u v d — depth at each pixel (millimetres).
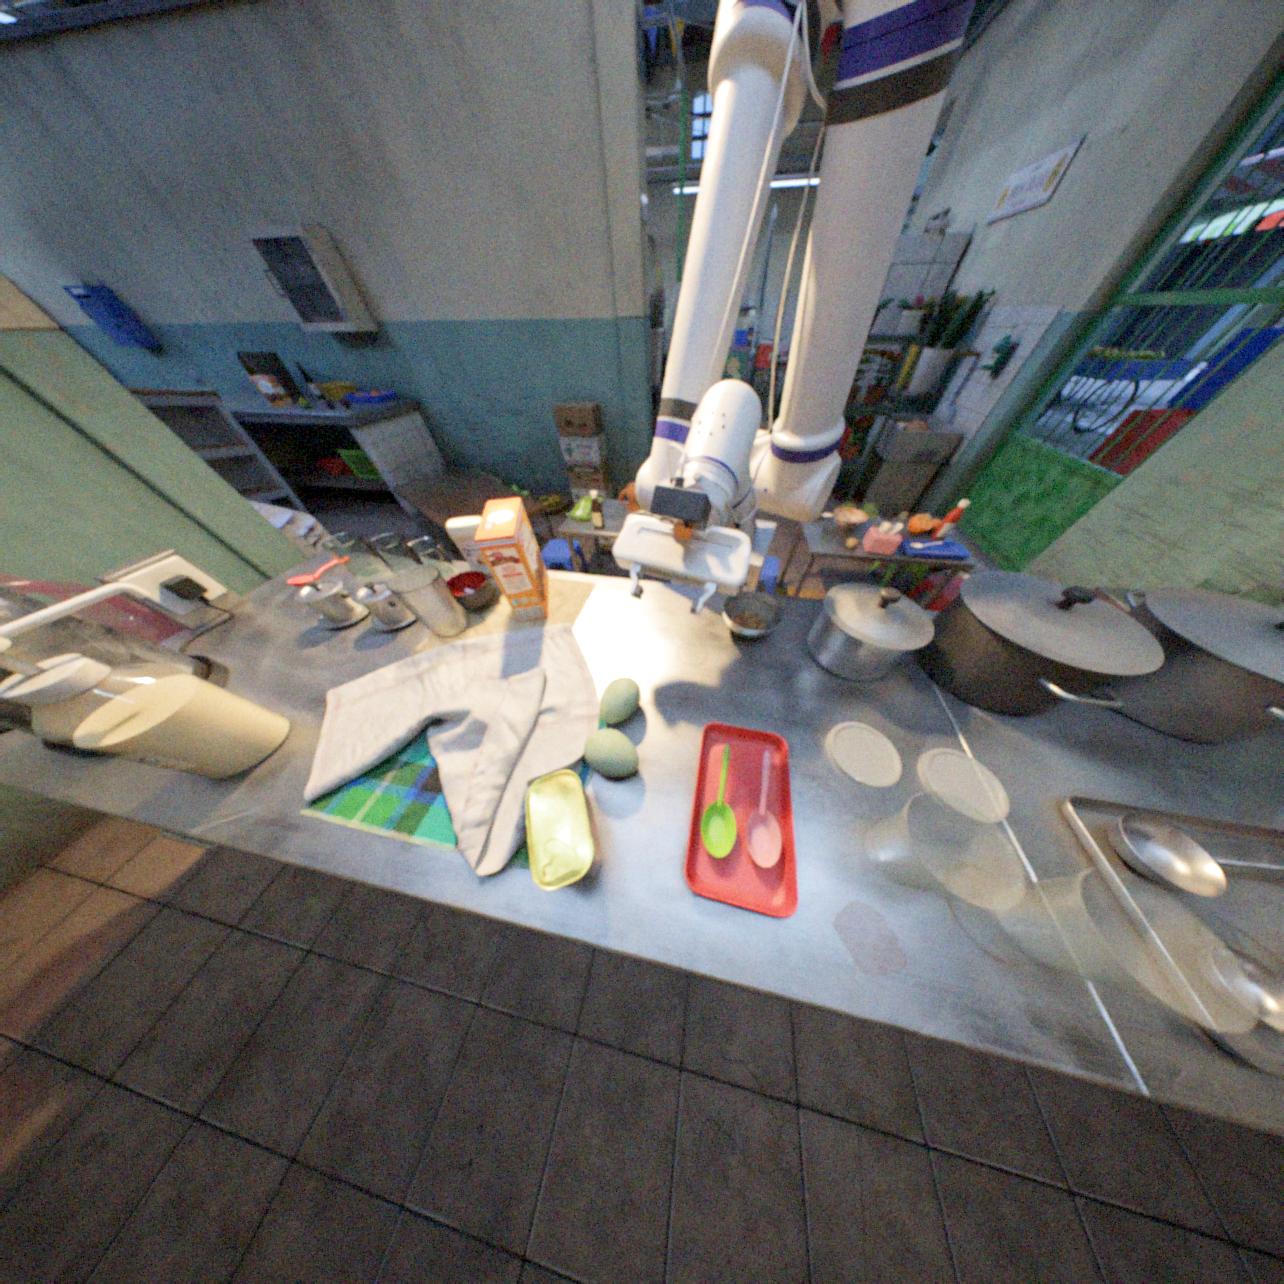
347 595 565
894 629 420
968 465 2246
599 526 1573
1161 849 323
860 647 434
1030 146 2083
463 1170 660
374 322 2266
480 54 1426
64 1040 785
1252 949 279
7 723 363
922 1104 709
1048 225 1880
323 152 1722
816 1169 657
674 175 5692
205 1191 647
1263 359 1050
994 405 2086
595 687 483
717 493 383
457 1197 640
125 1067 755
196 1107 716
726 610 570
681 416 499
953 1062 748
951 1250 599
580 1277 585
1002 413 2019
